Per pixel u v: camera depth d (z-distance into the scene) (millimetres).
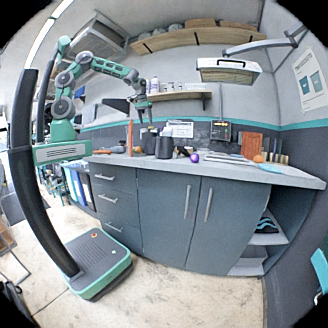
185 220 564
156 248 703
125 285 569
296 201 417
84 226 1142
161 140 534
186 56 833
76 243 639
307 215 304
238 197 441
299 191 404
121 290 520
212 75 566
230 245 499
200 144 1029
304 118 348
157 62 953
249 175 375
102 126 1423
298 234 329
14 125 162
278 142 571
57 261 308
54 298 223
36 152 267
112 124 1349
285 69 357
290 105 471
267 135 767
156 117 1122
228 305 358
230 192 451
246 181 415
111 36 669
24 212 220
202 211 519
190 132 1034
